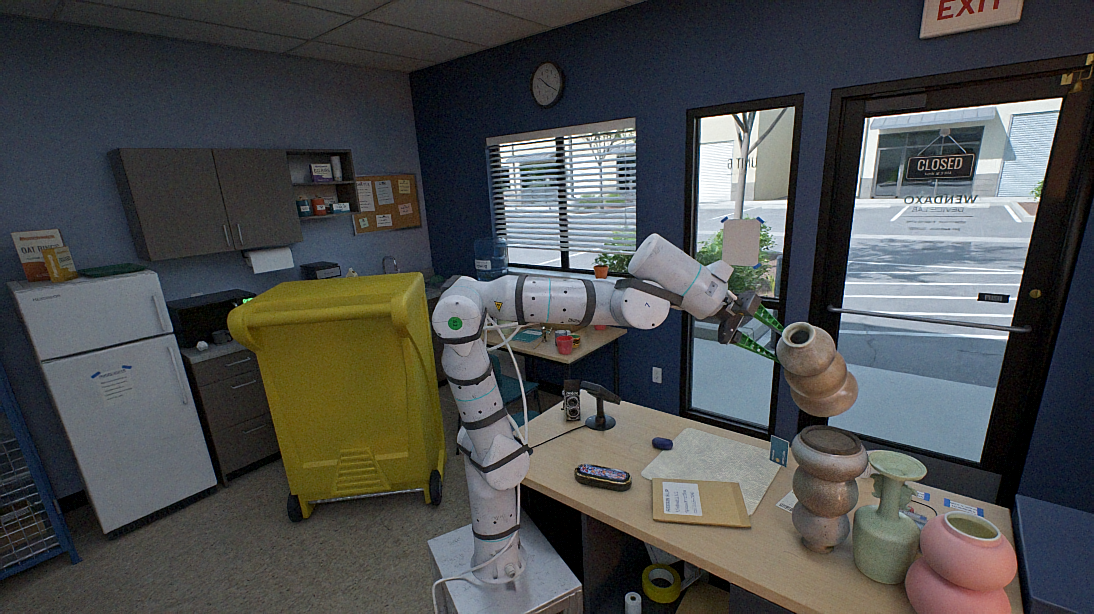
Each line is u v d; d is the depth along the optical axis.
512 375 4.129
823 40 2.371
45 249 2.446
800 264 2.690
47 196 2.721
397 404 2.595
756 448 1.514
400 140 4.370
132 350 2.623
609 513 1.269
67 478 2.951
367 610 2.152
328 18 2.864
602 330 3.436
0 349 2.664
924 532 0.893
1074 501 2.211
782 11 2.447
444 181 4.401
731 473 1.398
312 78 3.719
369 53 3.661
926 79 2.181
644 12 2.884
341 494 2.653
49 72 2.662
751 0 2.521
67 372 2.436
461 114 4.053
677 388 3.394
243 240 3.208
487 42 3.551
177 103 3.109
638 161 3.149
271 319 2.265
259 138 3.497
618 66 3.072
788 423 2.958
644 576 1.555
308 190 3.794
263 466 3.338
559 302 1.057
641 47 2.949
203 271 3.345
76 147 2.783
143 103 2.982
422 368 2.805
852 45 2.305
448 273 4.702
